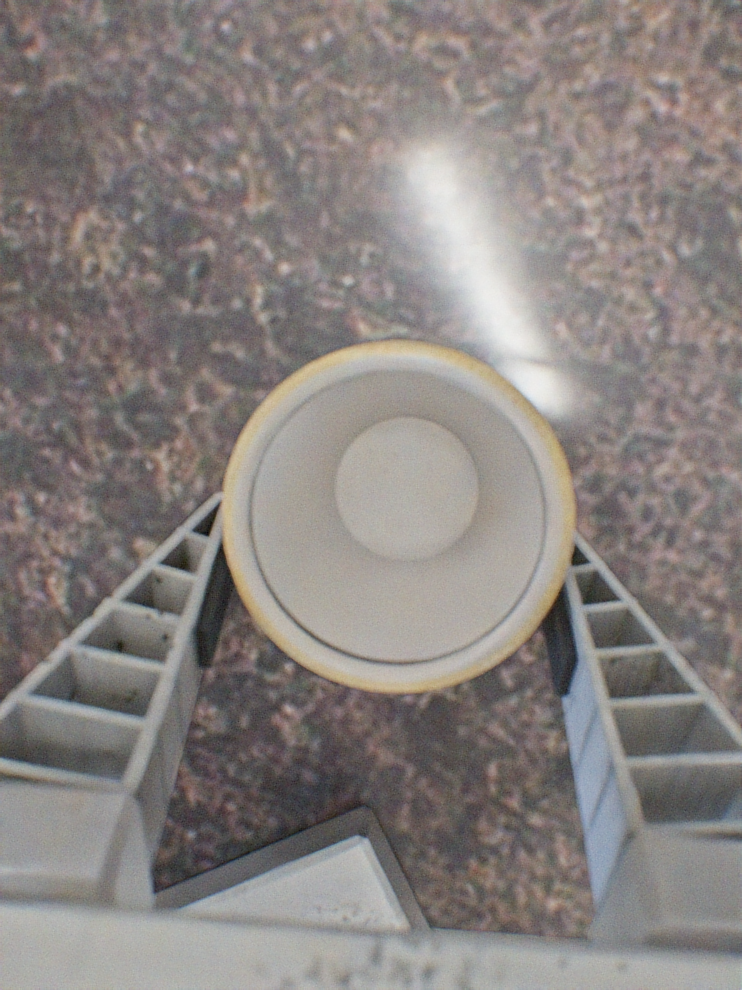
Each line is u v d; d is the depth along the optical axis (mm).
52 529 188
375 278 177
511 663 182
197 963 65
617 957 68
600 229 172
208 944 67
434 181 174
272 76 175
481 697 184
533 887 187
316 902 174
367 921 173
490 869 187
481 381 116
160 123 178
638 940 82
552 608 126
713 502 176
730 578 177
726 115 168
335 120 175
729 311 172
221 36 175
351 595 145
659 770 99
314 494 155
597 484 177
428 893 189
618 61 169
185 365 182
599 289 174
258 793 190
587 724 110
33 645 191
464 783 186
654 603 179
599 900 99
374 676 121
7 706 99
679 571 178
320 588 139
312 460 148
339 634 129
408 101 173
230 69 175
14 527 188
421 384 128
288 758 188
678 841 87
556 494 117
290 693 187
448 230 175
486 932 188
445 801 186
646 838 87
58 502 187
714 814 105
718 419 174
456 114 173
